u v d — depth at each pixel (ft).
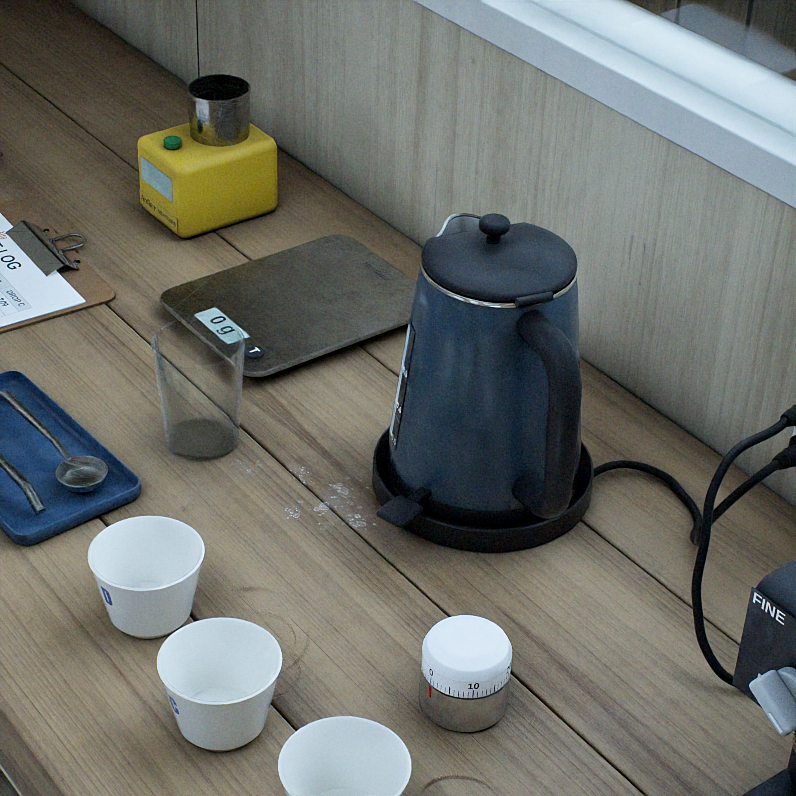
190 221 5.635
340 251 5.542
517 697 3.998
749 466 4.748
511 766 3.821
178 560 4.205
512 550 4.421
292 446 4.769
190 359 5.107
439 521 4.404
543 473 4.377
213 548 4.400
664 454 4.797
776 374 4.542
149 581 4.250
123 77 6.708
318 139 6.048
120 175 6.043
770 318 4.492
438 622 3.920
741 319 4.583
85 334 5.199
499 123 5.167
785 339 4.472
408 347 4.347
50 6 7.263
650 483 4.686
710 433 4.837
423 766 3.812
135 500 4.550
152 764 3.790
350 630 4.165
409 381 4.362
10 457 4.674
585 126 4.848
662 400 4.963
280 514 4.522
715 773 3.824
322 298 5.302
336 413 4.906
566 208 5.037
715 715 3.971
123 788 3.730
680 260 4.705
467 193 5.419
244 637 3.899
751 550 4.466
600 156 4.837
